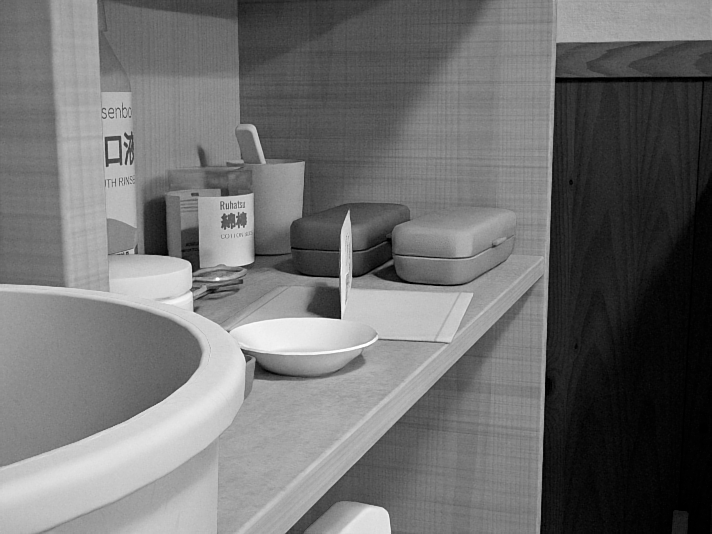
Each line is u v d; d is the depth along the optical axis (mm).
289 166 932
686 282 1443
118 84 814
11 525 85
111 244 698
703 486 1481
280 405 490
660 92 1413
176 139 906
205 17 944
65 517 89
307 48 987
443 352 602
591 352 1505
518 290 824
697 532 1495
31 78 238
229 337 137
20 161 243
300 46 989
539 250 942
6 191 246
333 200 1003
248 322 658
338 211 895
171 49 889
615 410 1507
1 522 84
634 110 1429
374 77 968
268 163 994
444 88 947
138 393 159
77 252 246
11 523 85
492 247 841
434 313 684
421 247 787
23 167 243
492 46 926
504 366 972
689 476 1486
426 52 948
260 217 934
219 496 379
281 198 934
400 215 915
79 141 244
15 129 242
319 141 998
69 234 243
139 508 102
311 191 1010
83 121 245
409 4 946
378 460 1033
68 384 169
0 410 174
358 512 642
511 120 931
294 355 518
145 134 857
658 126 1421
